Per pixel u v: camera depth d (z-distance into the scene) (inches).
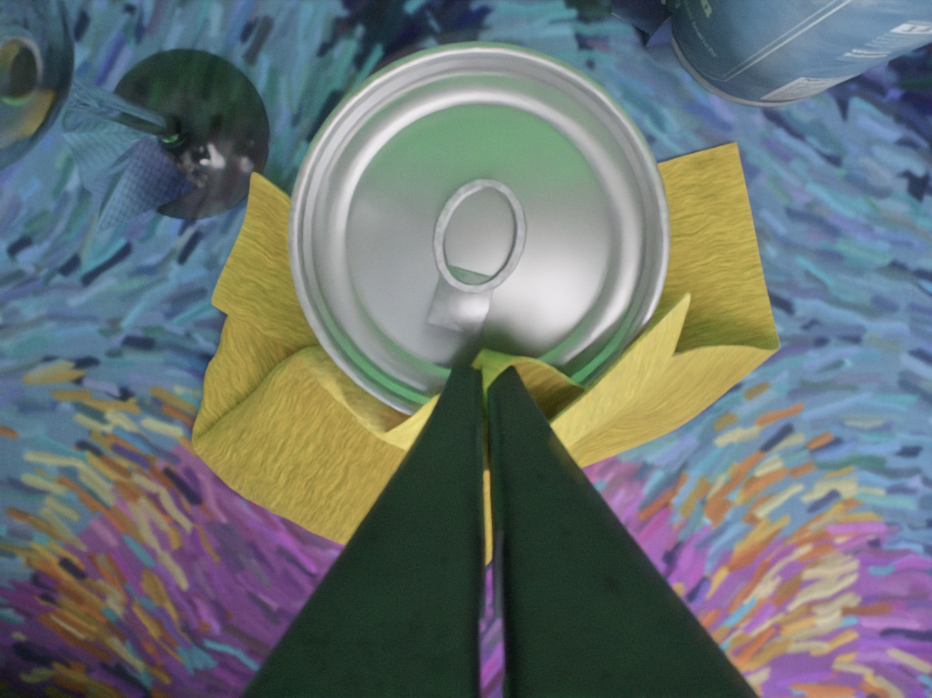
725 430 9.79
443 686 2.52
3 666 10.56
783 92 8.30
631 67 9.12
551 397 5.07
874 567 10.03
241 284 9.25
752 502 9.93
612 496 9.96
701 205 9.31
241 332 9.43
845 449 9.79
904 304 9.48
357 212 5.30
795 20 6.41
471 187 5.16
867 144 9.19
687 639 2.68
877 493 9.87
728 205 9.30
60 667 10.54
